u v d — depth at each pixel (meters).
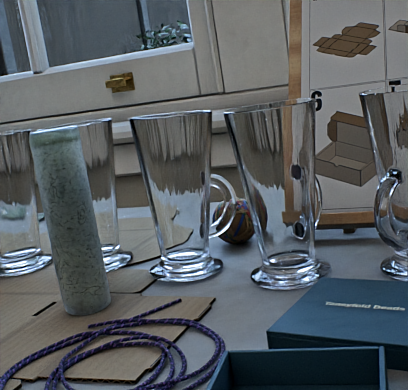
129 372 0.384
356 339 0.353
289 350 0.335
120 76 1.115
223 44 1.013
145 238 0.711
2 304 0.553
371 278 0.488
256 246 0.623
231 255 0.605
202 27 1.037
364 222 0.581
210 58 1.044
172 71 1.076
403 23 0.630
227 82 1.025
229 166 0.964
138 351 0.413
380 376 0.294
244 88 1.017
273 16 0.971
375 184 0.599
